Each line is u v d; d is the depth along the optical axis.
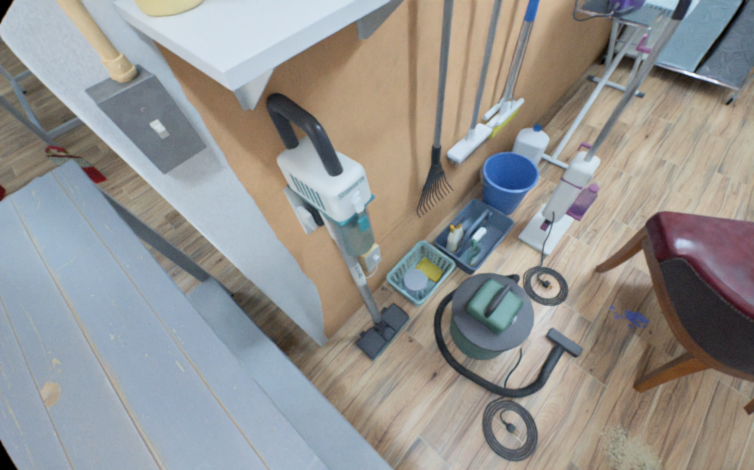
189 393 0.513
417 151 1.088
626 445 1.153
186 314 0.588
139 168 0.464
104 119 0.401
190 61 0.292
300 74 0.581
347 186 0.555
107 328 0.583
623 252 1.329
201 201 0.570
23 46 0.316
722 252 1.029
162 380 0.527
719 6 1.815
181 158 0.454
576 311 1.426
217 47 0.275
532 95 1.728
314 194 0.580
